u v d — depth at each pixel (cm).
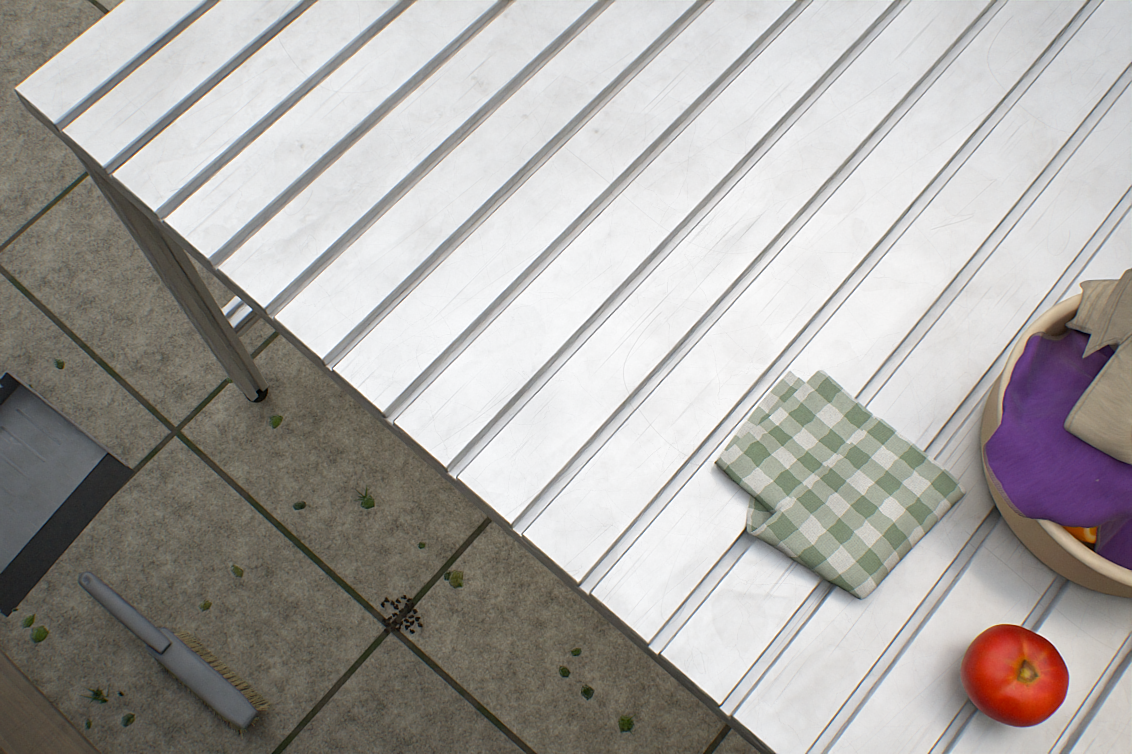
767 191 88.5
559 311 84.5
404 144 89.4
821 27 94.2
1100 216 88.3
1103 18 95.3
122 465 153.2
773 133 91.8
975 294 85.7
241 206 87.2
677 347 84.2
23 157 170.5
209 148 89.0
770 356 83.6
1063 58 93.7
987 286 85.9
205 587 147.9
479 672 144.7
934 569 78.1
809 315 84.8
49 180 169.1
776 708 74.6
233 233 86.4
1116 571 71.3
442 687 144.0
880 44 93.7
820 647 76.1
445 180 88.3
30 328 160.5
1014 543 78.9
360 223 87.3
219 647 145.2
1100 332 72.5
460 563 149.7
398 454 154.8
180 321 161.3
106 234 166.0
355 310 84.3
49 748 119.7
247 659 144.7
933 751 74.9
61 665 143.9
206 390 157.6
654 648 77.1
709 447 82.3
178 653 138.8
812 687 75.2
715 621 76.6
